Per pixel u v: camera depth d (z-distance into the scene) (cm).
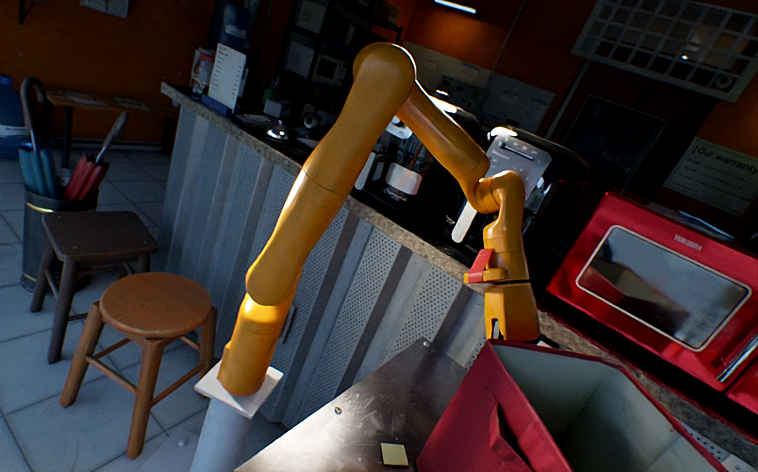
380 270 110.4
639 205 80.3
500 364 52.5
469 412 56.5
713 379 77.0
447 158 67.3
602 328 89.3
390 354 112.1
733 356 74.9
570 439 70.0
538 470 43.2
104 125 301.5
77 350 119.7
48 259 144.6
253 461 57.6
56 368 137.2
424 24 519.8
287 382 139.3
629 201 81.1
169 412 137.8
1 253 174.9
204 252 157.1
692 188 389.4
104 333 157.1
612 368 65.1
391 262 108.1
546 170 88.0
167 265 171.8
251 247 144.9
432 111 66.3
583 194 553.8
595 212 84.6
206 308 125.8
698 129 385.9
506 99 473.7
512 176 70.9
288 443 62.1
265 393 85.0
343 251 120.0
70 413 125.7
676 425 55.4
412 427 74.0
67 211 151.6
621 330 84.6
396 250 106.7
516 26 459.1
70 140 254.8
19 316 150.1
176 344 165.1
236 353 78.5
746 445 68.2
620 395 64.0
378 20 433.1
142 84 308.0
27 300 157.8
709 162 379.9
